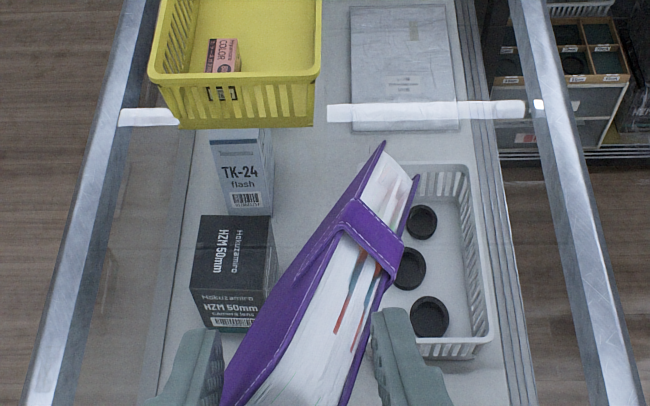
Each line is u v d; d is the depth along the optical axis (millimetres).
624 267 1623
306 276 212
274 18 787
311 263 218
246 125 699
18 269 1695
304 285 200
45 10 2228
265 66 746
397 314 178
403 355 157
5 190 1832
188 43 753
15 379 1538
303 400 164
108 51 2109
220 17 793
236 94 712
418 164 960
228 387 217
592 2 1589
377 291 206
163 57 667
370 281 209
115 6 2223
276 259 947
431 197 1013
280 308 225
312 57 750
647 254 1639
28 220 1775
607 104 1629
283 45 762
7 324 1614
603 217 1701
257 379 163
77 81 2044
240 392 178
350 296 198
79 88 2027
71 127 1944
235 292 825
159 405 146
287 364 163
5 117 1977
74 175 1849
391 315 177
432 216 994
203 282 827
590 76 1506
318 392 164
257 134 872
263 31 776
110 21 2184
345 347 180
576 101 1569
